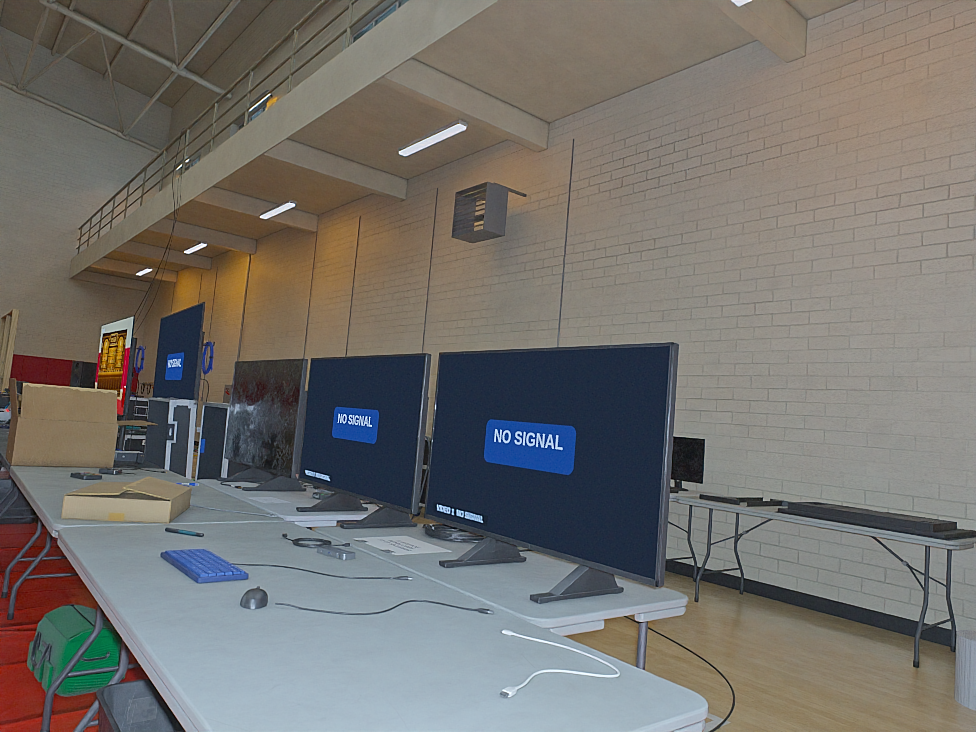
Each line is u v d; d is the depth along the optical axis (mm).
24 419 3583
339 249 11801
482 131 8348
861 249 5099
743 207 5897
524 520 1935
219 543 2085
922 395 4676
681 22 5815
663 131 6665
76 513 2273
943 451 4542
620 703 1118
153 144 22149
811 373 5278
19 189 19867
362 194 11180
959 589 4385
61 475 3336
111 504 2299
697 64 6445
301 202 11910
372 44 6772
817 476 5152
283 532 2353
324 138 8987
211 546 2034
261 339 14082
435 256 9483
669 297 6381
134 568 1706
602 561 1699
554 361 1915
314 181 10739
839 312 5169
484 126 7472
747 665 3667
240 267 15577
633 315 6684
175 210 11961
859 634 4490
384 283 10478
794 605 5156
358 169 9759
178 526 2299
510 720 1019
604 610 1692
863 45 5265
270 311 13884
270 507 2889
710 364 5966
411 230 10052
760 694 3258
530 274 7918
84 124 20922
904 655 4102
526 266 7988
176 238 15476
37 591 3893
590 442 1776
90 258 18073
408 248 10058
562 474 1841
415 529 2648
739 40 6003
